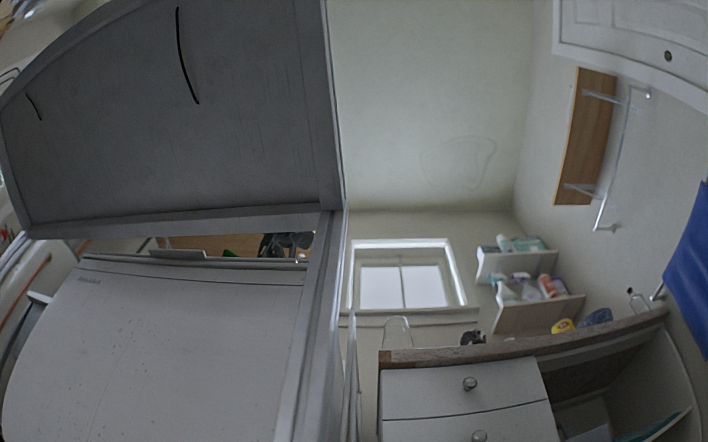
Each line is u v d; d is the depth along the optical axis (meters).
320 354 0.298
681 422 0.392
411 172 2.140
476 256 1.845
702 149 0.510
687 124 0.566
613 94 0.953
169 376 0.391
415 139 2.014
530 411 0.564
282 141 0.501
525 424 0.539
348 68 1.780
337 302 0.389
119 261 0.625
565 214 1.476
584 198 1.225
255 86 0.451
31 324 0.632
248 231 0.551
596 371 0.806
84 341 0.414
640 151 0.854
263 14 0.389
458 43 1.663
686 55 0.468
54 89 0.413
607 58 0.928
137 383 0.368
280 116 0.478
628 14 0.703
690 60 0.456
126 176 0.535
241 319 0.499
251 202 0.563
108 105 0.451
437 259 2.018
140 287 0.553
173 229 0.555
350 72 1.794
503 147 2.010
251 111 0.473
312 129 0.451
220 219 0.539
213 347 0.447
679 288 0.579
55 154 0.499
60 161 0.510
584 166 1.141
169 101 0.458
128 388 0.357
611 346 0.693
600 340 0.694
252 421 0.346
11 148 0.474
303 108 0.471
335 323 0.361
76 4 1.249
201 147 0.505
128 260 0.623
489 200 2.235
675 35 0.486
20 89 0.382
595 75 0.925
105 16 0.325
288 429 0.229
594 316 0.796
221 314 0.507
